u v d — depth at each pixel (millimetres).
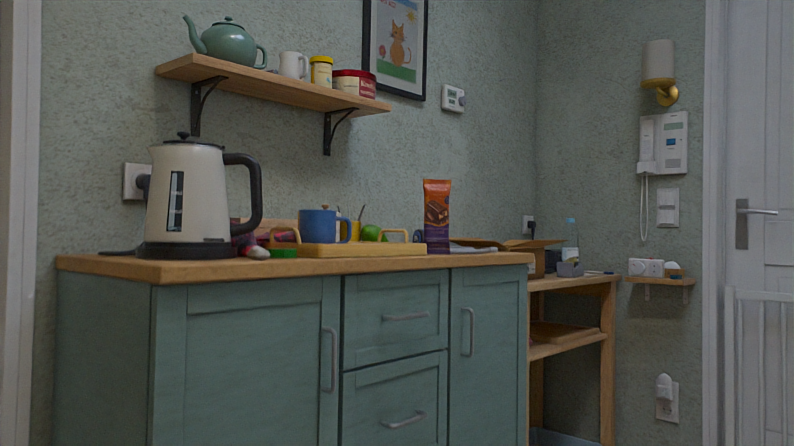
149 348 926
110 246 1275
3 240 1153
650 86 2221
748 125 2207
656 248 2317
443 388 1460
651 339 2322
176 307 937
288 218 1630
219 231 1085
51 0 1193
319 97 1530
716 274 2173
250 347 1046
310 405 1149
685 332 2240
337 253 1205
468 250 1551
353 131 1817
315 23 1704
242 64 1362
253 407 1051
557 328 2375
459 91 2195
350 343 1222
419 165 2057
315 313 1158
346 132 1795
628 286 2386
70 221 1217
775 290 2144
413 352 1374
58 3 1203
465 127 2265
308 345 1144
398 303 1342
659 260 2176
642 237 2333
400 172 1982
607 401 2351
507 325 1696
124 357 979
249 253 1076
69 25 1217
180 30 1395
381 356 1292
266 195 1575
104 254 1174
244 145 1524
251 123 1540
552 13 2645
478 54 2331
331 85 1582
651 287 2326
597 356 2466
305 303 1139
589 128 2514
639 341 2353
